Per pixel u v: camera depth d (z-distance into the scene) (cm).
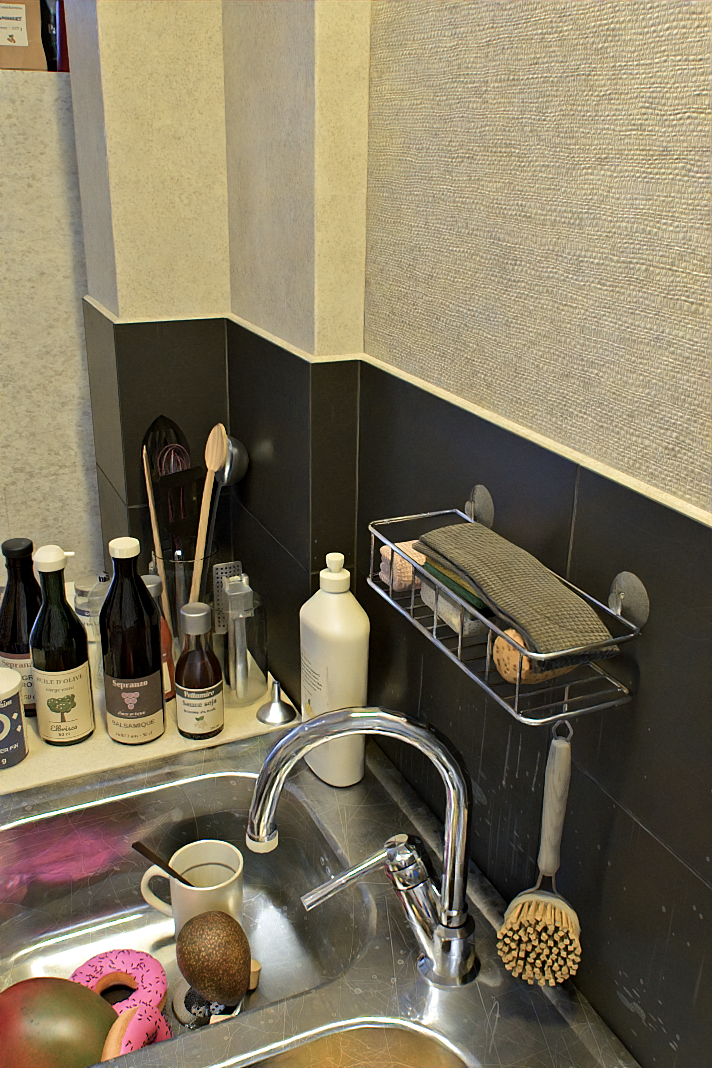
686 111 63.8
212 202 129.6
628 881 79.3
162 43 120.7
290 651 129.4
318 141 102.3
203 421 138.4
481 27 83.1
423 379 100.7
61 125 161.1
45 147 161.2
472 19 84.1
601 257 73.2
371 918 95.6
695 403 66.6
